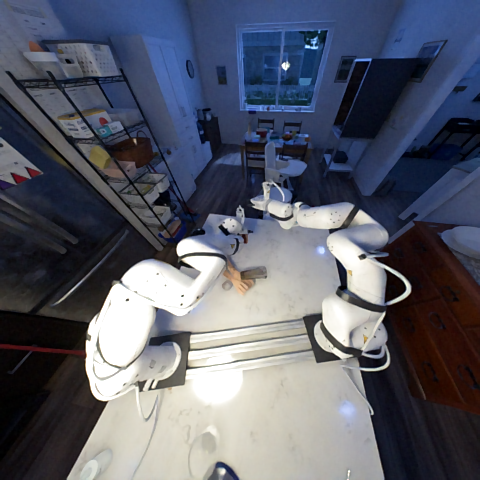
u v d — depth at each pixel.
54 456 1.004
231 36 3.161
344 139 2.749
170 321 0.733
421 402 1.150
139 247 1.705
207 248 0.399
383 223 2.424
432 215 1.628
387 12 2.671
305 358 0.615
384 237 0.400
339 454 0.481
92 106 1.147
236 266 0.929
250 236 1.089
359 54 3.078
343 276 1.830
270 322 0.727
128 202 1.518
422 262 1.224
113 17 1.782
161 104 2.198
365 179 2.930
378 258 1.704
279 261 0.950
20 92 0.830
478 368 0.847
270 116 4.135
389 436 1.047
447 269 1.053
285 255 0.979
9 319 0.956
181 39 2.903
